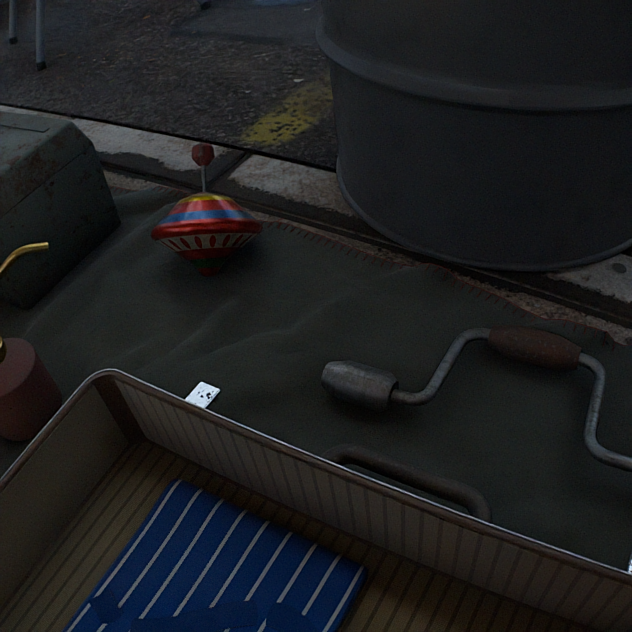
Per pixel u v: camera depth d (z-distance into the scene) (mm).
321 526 505
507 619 432
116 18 1573
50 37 1555
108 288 742
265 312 696
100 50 1395
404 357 632
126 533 514
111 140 1040
